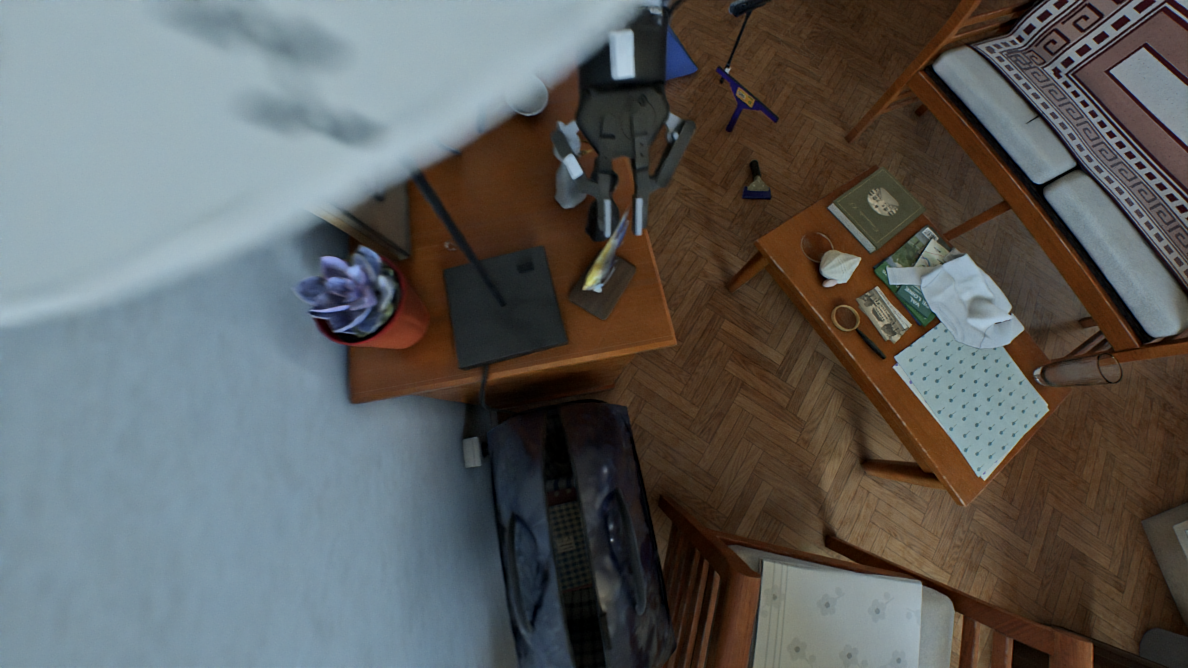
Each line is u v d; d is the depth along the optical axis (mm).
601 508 467
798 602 581
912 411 796
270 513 274
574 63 532
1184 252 768
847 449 1078
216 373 252
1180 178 771
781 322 1190
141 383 198
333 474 360
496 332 400
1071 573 959
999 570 971
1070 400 1105
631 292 431
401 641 408
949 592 628
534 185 472
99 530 162
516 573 438
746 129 1408
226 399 256
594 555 439
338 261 329
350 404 412
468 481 764
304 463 323
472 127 500
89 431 167
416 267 442
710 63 1508
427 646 462
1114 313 833
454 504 663
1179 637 852
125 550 171
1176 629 901
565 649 412
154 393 205
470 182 475
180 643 186
